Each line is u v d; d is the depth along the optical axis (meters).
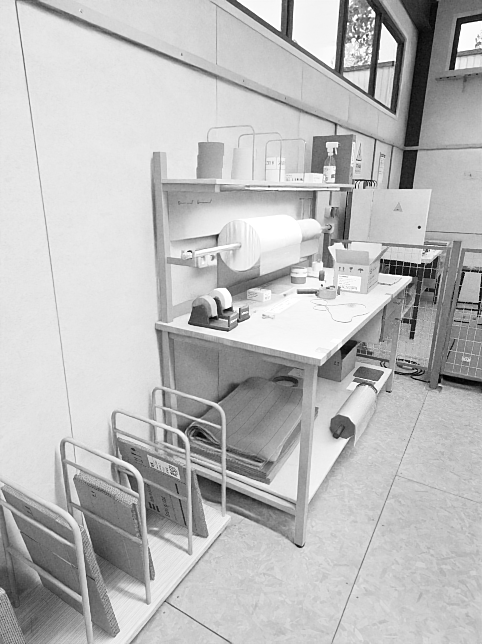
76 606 1.463
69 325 1.527
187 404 2.259
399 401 3.120
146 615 1.469
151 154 1.734
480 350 3.197
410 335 4.415
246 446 1.987
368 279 2.450
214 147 1.723
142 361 1.895
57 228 1.422
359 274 2.467
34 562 1.503
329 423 2.438
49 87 1.321
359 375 3.067
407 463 2.416
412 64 5.257
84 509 1.580
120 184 1.621
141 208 1.735
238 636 1.480
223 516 1.902
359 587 1.665
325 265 3.507
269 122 2.508
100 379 1.698
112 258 1.647
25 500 1.293
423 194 3.230
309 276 2.933
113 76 1.516
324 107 3.166
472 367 3.150
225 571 1.724
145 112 1.670
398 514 2.038
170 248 1.931
